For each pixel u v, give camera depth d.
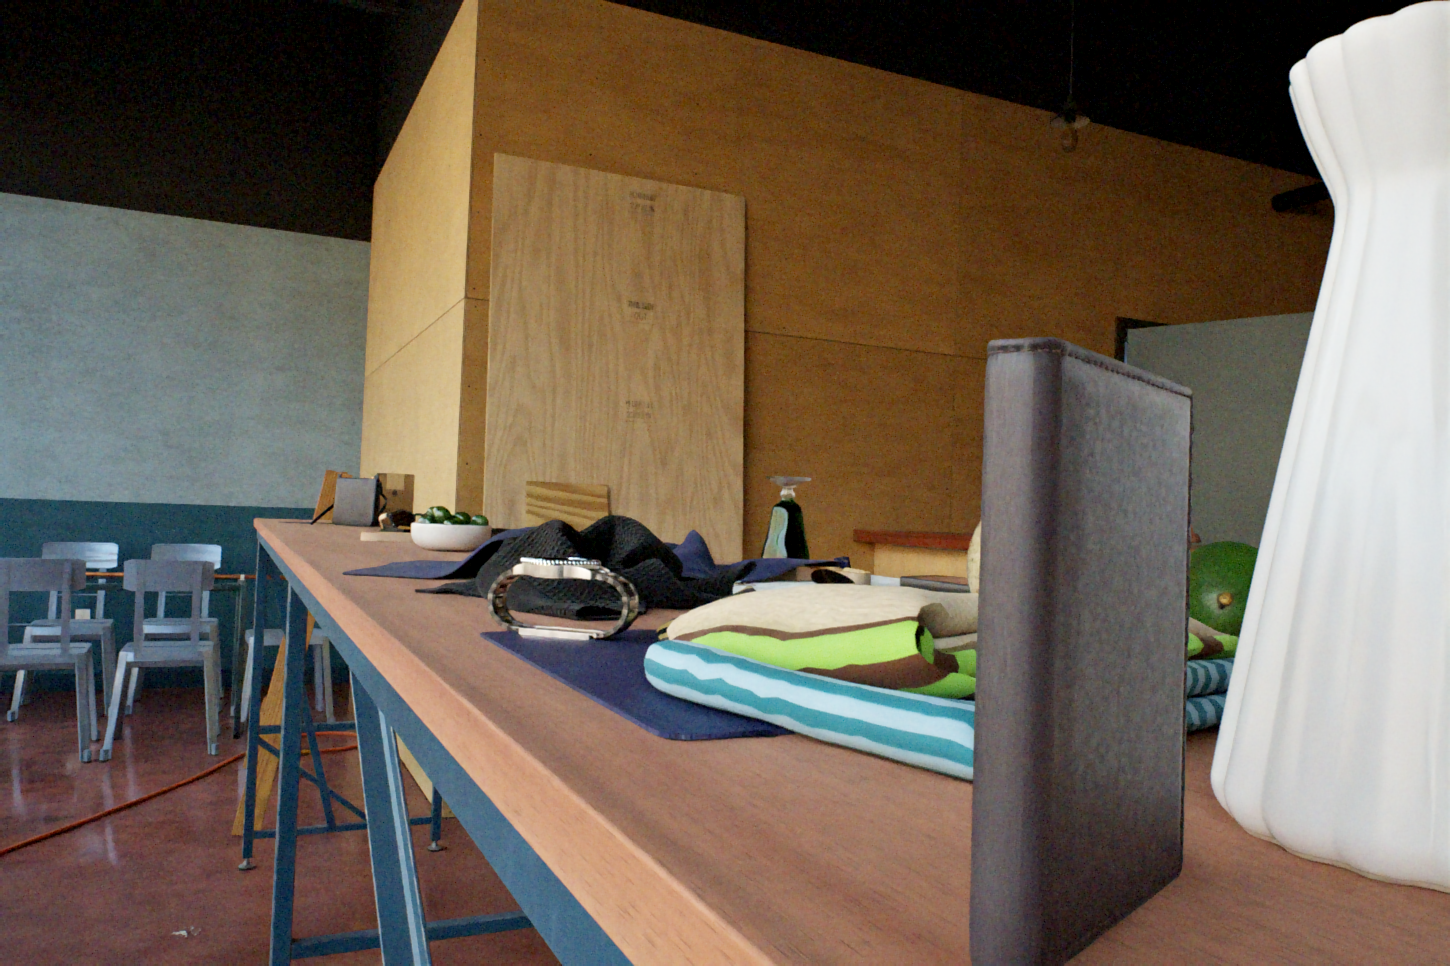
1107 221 5.206
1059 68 5.094
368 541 1.867
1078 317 5.119
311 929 2.803
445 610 0.738
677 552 1.108
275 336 6.422
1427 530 0.236
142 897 2.978
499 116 3.938
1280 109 5.752
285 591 6.427
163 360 6.166
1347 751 0.238
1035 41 5.033
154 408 6.143
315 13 6.543
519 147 3.968
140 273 6.122
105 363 6.042
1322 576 0.250
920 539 4.122
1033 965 0.175
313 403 6.509
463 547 1.582
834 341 4.549
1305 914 0.212
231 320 6.321
